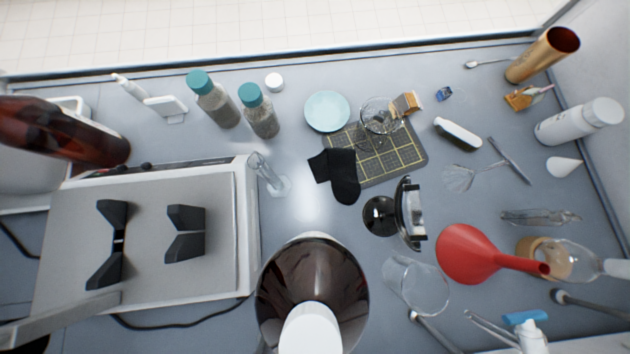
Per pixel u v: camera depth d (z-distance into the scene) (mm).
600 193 477
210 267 332
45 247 337
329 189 480
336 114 520
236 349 406
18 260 440
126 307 337
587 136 497
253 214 412
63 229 344
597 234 461
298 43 1656
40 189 445
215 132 511
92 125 415
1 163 379
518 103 514
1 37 1650
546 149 507
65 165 478
